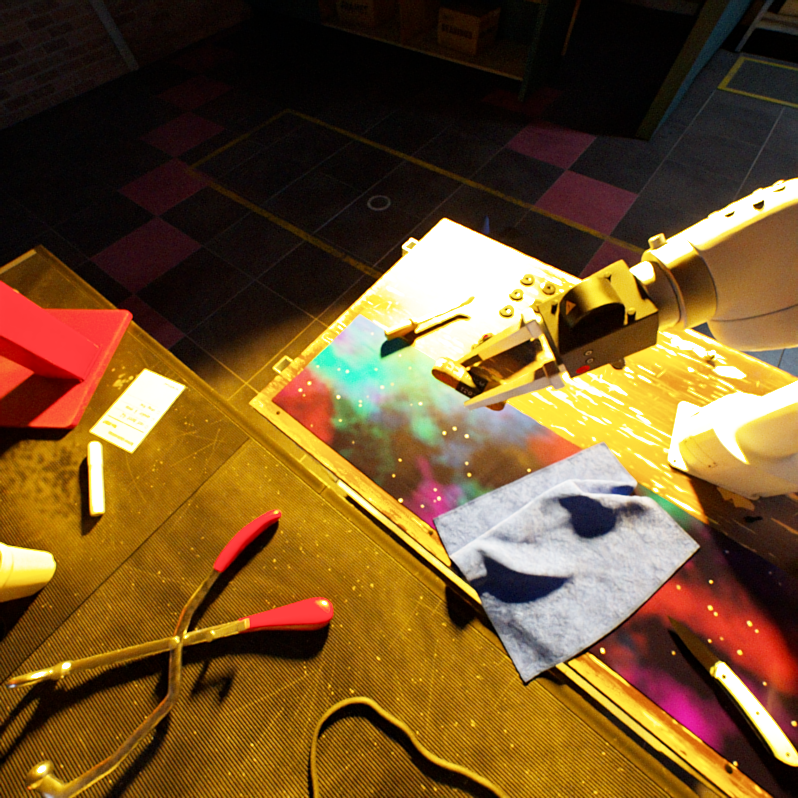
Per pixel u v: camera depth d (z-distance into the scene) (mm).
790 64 2645
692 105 2430
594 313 266
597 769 371
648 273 260
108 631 446
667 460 510
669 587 436
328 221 2006
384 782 373
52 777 366
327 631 437
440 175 2166
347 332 638
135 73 3001
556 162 2184
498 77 2591
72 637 444
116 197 2187
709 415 464
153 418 583
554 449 523
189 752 390
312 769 375
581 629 418
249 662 426
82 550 492
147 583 470
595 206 1977
